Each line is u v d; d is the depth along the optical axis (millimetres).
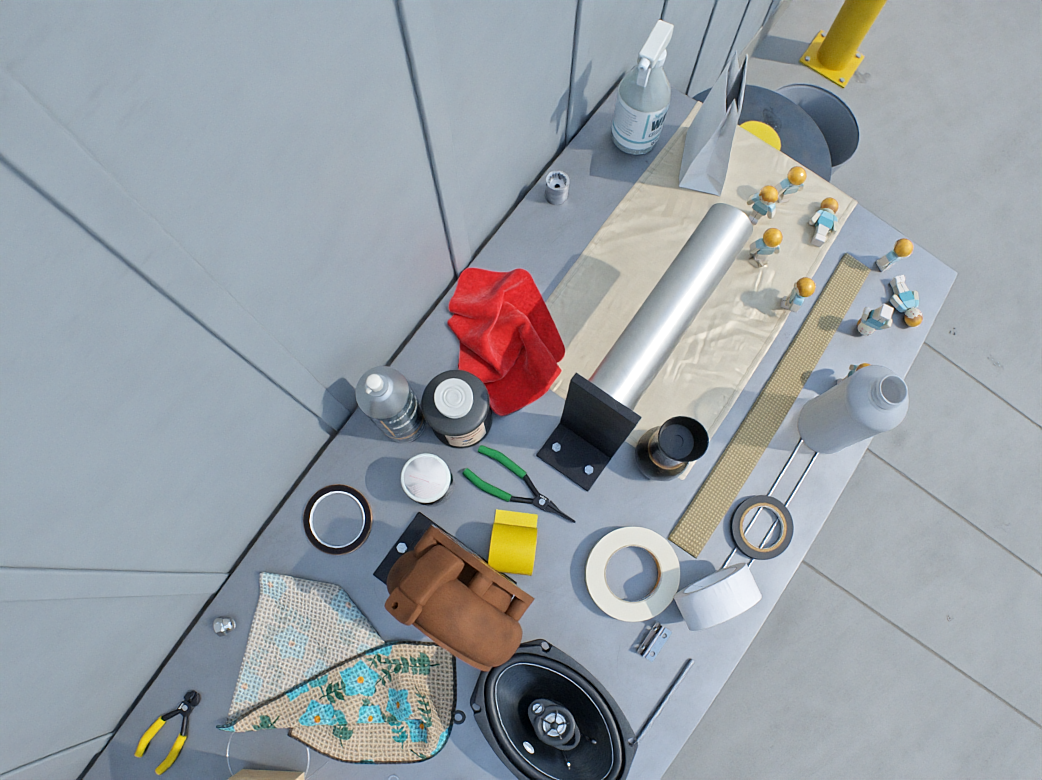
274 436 863
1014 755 1726
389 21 554
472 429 920
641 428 1022
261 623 948
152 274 485
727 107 1051
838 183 2132
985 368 1991
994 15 2318
